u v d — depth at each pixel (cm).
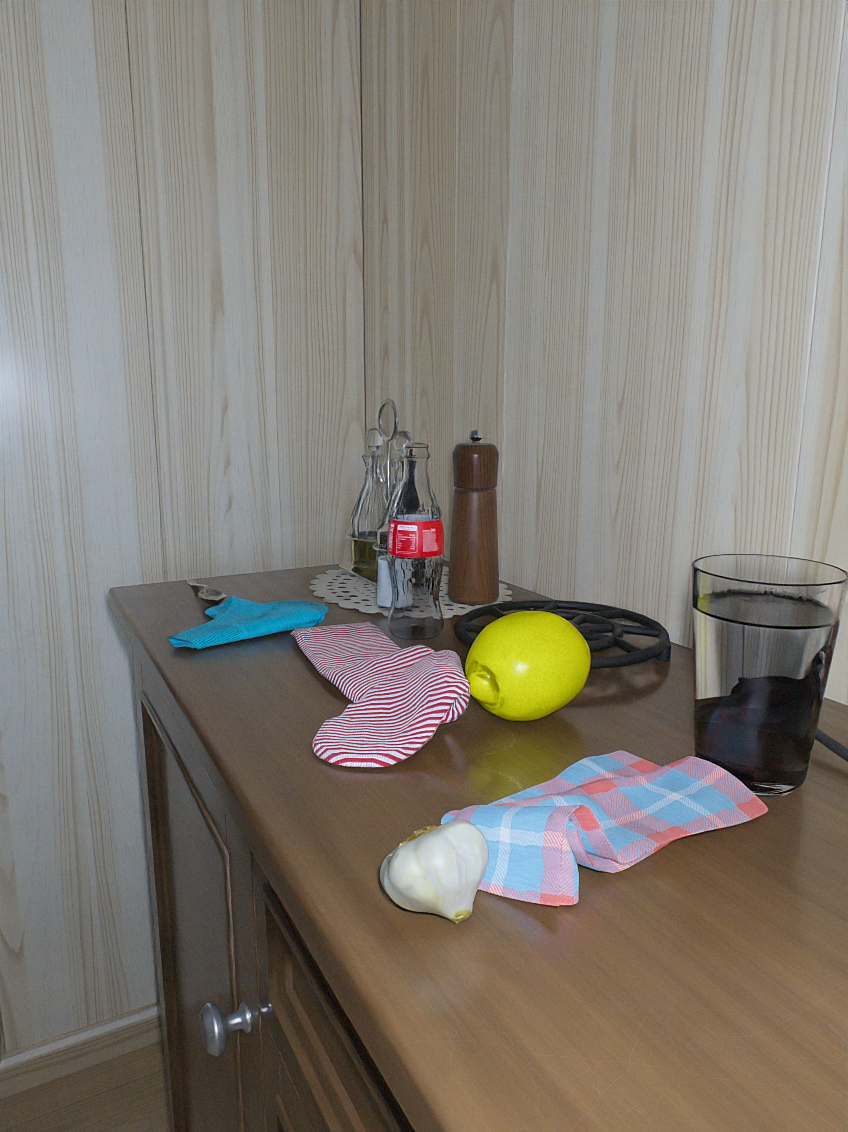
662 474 73.8
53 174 103.5
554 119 82.1
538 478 90.7
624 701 57.5
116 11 103.4
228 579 95.2
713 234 66.1
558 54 80.6
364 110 119.9
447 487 109.2
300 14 114.1
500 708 51.8
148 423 114.8
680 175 68.5
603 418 80.1
